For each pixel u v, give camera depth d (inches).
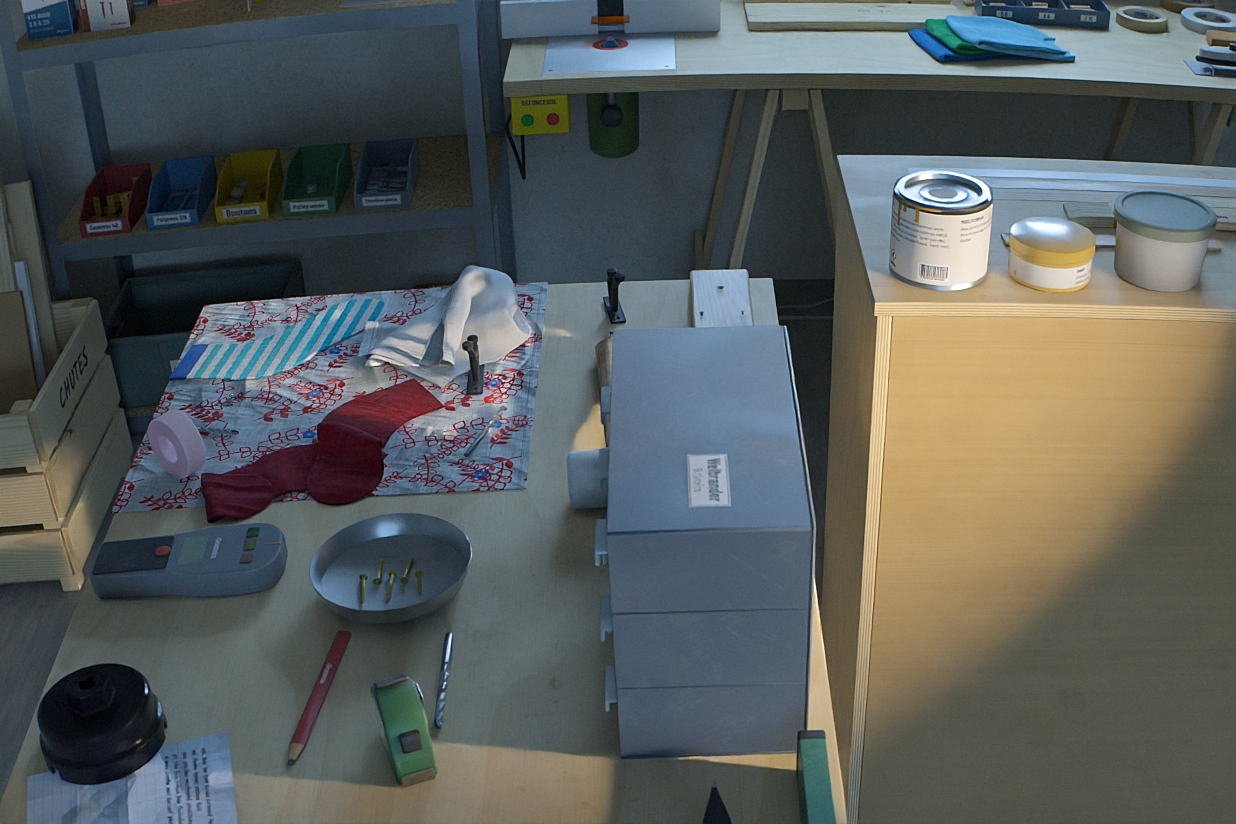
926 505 66.57
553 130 103.84
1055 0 112.42
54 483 106.66
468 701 53.42
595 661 54.83
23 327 111.23
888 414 63.36
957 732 75.76
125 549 57.87
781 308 139.65
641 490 46.67
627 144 110.29
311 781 50.76
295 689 53.92
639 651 48.35
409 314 72.73
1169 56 106.87
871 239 63.79
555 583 57.91
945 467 65.26
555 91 101.73
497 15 118.46
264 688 53.97
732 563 46.20
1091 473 65.66
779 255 135.93
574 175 129.60
